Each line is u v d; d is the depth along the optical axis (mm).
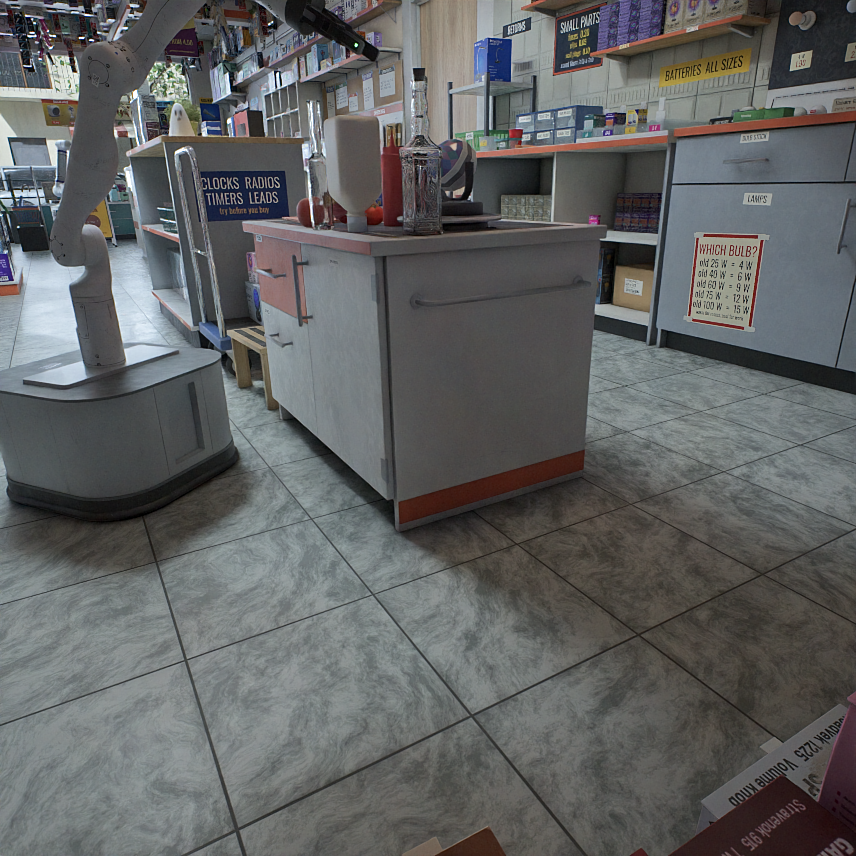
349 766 827
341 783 804
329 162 1293
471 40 4523
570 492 1542
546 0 3452
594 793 784
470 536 1359
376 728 884
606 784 795
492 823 750
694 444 1805
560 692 939
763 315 2355
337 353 1434
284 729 885
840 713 650
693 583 1186
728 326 2490
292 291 1630
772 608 1113
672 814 756
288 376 1821
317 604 1149
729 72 2839
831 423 1937
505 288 1321
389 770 820
